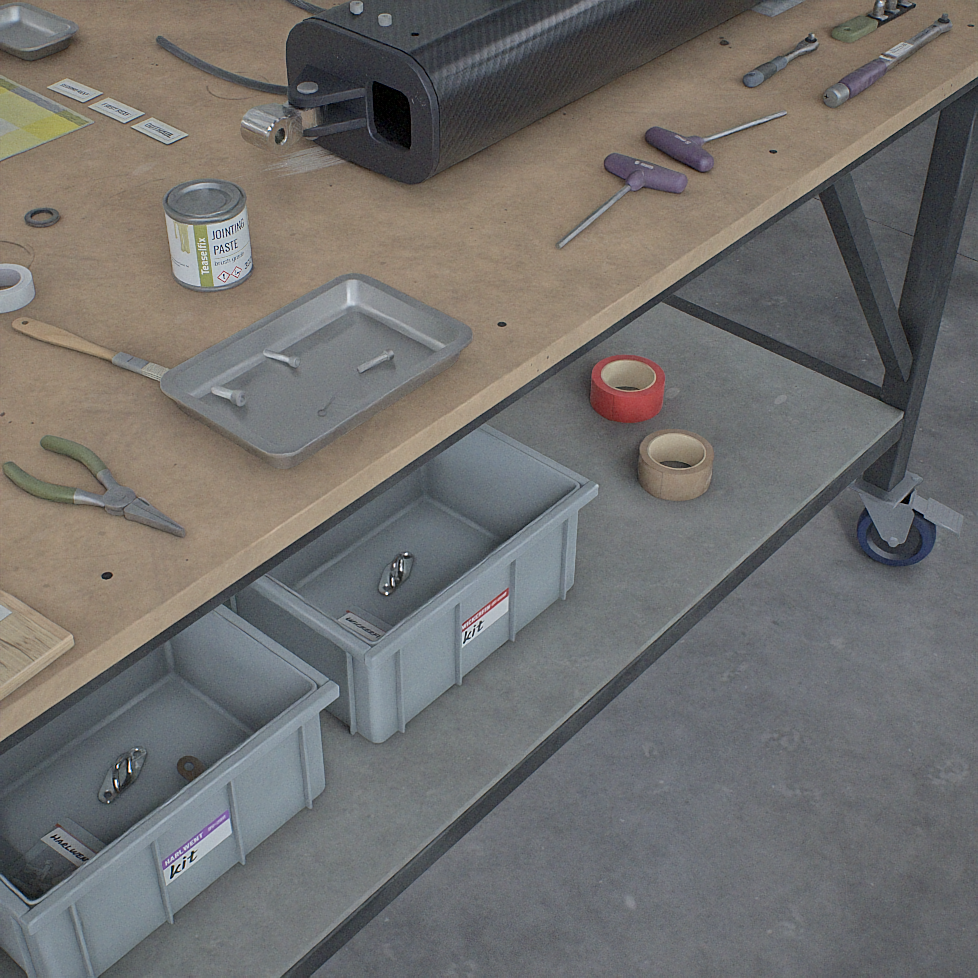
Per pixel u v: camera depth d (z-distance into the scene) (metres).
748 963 1.949
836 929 1.988
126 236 1.521
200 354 1.314
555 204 1.576
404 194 1.590
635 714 2.269
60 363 1.354
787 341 3.017
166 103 1.746
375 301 1.405
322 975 1.931
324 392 1.318
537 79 1.609
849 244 1.922
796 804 2.143
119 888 1.522
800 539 2.569
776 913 2.006
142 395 1.319
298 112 1.530
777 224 3.364
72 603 1.123
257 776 1.626
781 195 1.604
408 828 1.711
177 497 1.216
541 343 1.384
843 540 2.568
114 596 1.129
